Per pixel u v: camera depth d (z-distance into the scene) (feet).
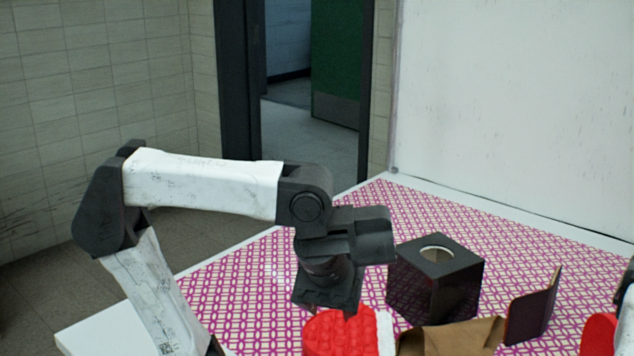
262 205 1.974
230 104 9.823
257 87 10.212
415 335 3.032
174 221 9.850
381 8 6.880
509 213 4.775
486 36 4.633
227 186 1.985
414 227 4.529
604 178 4.295
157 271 2.205
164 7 9.390
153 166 1.983
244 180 1.965
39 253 8.751
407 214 4.756
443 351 3.051
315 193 1.947
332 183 2.086
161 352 2.299
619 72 3.999
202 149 10.680
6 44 7.627
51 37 8.082
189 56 10.049
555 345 3.132
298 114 16.428
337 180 11.653
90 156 9.074
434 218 4.683
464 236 4.382
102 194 1.959
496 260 4.032
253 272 3.886
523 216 4.719
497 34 4.561
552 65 4.311
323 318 3.148
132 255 2.099
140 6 9.046
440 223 4.596
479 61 4.743
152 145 9.949
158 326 2.260
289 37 20.299
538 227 4.525
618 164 4.191
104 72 8.876
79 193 9.095
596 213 4.416
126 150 2.105
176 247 8.975
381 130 7.429
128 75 9.218
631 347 1.035
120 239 2.027
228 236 9.335
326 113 15.533
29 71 7.970
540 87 4.429
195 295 3.618
